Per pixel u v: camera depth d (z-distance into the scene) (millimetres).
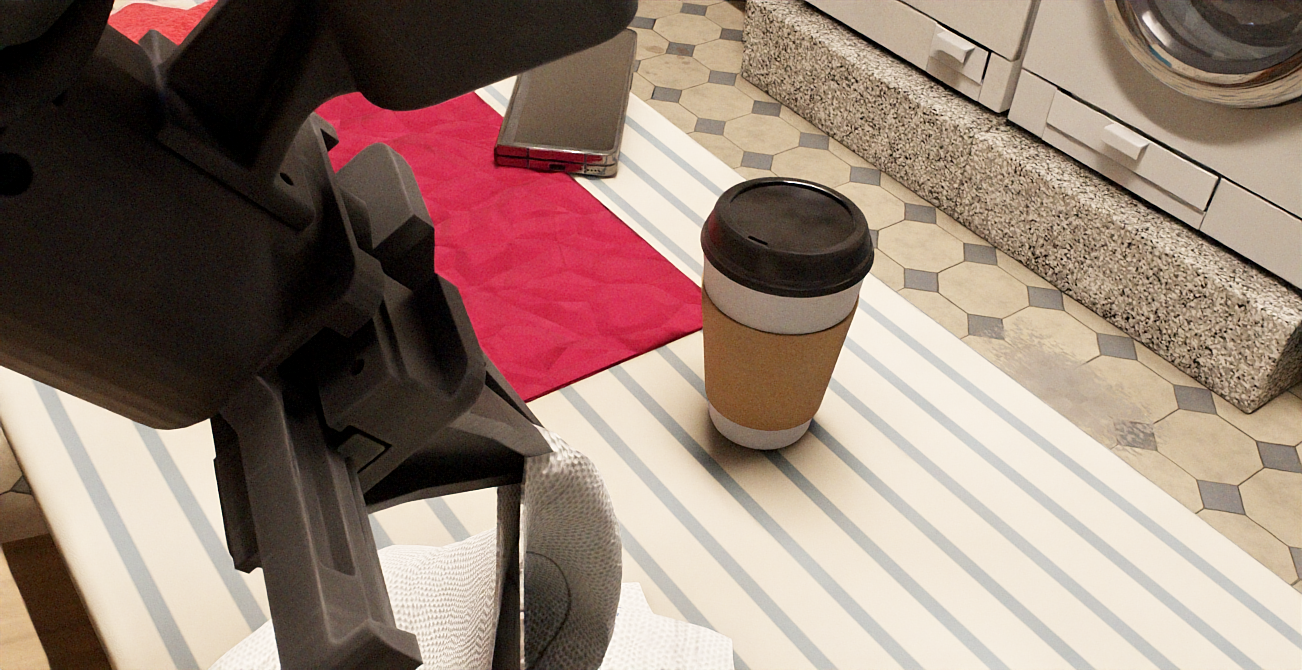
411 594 395
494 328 554
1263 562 1659
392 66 180
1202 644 448
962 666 433
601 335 555
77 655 509
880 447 515
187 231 189
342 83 189
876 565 465
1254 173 1813
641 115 716
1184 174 1904
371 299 205
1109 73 1956
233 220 195
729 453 506
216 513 462
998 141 2128
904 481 501
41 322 183
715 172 674
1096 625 451
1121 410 1877
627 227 625
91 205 177
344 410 206
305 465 208
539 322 559
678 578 453
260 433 205
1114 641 446
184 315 193
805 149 2411
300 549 187
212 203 192
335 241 209
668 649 410
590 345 549
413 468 270
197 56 191
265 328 203
